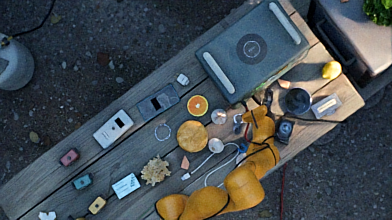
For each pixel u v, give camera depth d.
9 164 3.753
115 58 3.723
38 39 3.774
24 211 2.907
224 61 2.630
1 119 3.770
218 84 2.629
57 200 2.895
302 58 2.757
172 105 2.858
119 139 2.882
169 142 2.860
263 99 2.680
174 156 2.855
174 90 2.860
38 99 3.754
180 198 2.531
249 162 2.265
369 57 2.770
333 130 3.578
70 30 3.756
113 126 2.862
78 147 2.898
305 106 2.803
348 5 2.790
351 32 2.783
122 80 3.711
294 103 2.808
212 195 2.304
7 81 3.491
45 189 2.903
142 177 2.829
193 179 2.840
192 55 2.870
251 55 2.619
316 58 2.817
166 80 2.875
